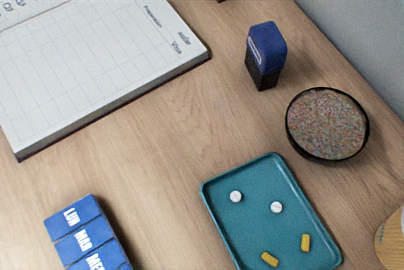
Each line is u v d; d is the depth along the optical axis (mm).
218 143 480
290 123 452
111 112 496
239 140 482
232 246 422
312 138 445
